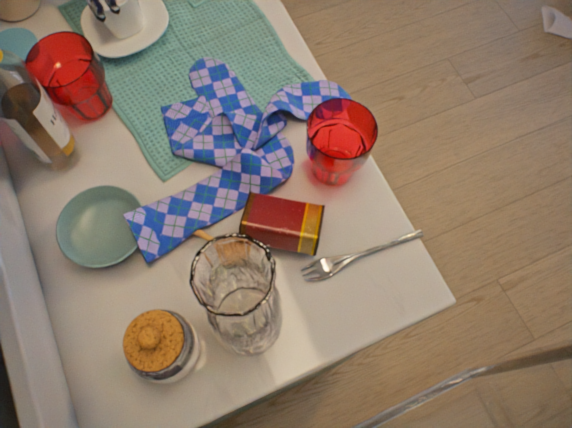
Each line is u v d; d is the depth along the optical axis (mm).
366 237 610
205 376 542
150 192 626
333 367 1221
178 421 524
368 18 1845
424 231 1518
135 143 653
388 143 1637
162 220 594
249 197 586
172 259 593
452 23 1846
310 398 1323
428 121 1675
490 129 1669
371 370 1355
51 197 620
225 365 547
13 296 487
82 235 594
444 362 1368
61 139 586
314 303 577
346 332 565
